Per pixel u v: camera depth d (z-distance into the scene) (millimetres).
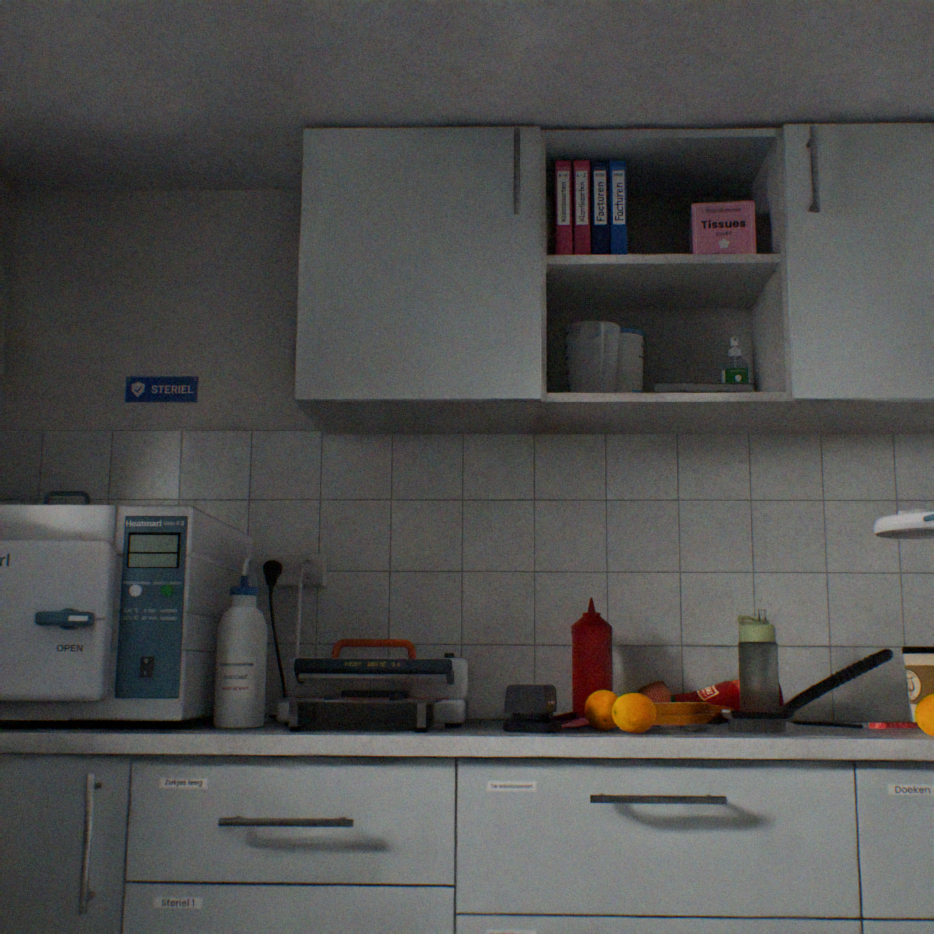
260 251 2553
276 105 2191
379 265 2193
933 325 2141
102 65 2049
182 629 1913
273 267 2545
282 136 2318
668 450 2442
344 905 1738
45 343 2532
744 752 1738
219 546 2127
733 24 1908
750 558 2398
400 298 2181
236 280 2543
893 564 2387
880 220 2178
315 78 2090
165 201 2579
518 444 2454
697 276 2274
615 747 1745
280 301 2532
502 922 1727
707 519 2414
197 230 2566
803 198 2190
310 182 2226
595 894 1729
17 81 2107
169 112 2221
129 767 1783
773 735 1814
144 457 2474
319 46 1982
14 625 1867
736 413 2245
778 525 2408
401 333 2169
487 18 1894
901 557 2389
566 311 2480
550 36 1947
